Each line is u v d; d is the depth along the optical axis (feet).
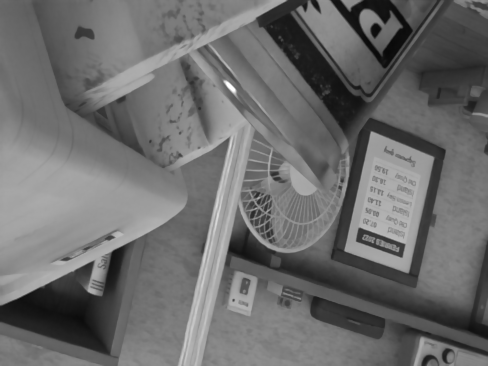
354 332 7.027
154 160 0.791
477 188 7.319
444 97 7.002
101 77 0.428
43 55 0.403
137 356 6.502
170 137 0.791
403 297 7.148
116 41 0.429
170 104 0.793
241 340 6.742
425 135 7.149
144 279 6.496
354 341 7.030
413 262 7.094
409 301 7.166
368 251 7.001
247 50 0.554
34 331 5.310
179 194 0.852
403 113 7.081
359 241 6.973
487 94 6.445
